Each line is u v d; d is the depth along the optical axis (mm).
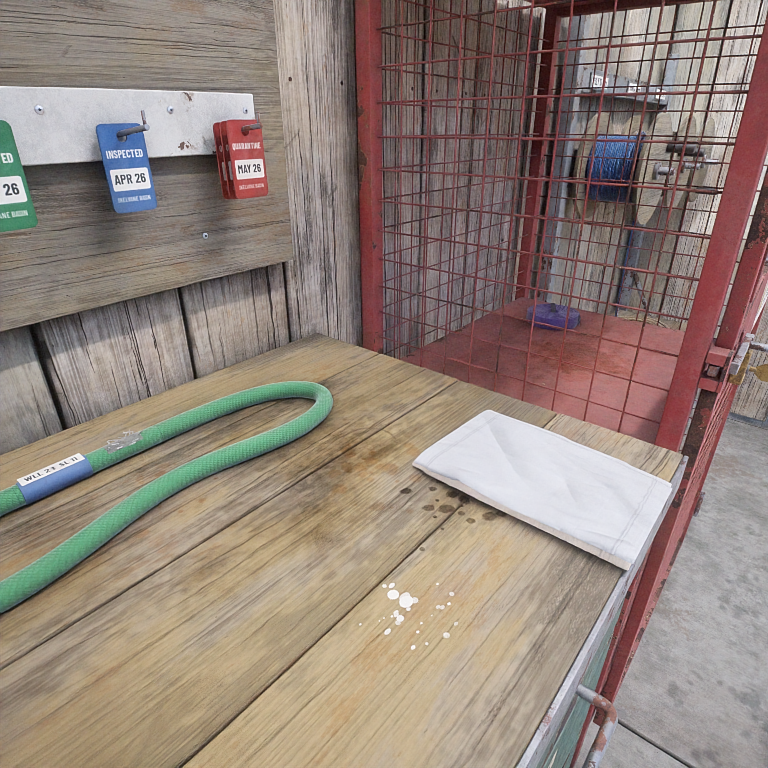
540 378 1005
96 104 519
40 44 479
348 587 403
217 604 389
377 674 338
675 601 1453
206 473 523
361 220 908
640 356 1099
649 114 2050
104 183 562
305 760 290
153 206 579
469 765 287
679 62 2019
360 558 431
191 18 579
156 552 437
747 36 504
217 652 352
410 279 1055
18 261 520
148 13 543
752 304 704
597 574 413
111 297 604
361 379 736
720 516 1771
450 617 378
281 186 745
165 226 630
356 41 784
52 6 477
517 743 298
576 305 2016
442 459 535
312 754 293
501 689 328
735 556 1603
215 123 608
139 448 563
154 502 481
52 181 522
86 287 579
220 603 389
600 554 424
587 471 516
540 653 350
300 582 408
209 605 388
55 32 485
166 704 319
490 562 426
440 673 338
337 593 398
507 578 410
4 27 455
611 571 415
